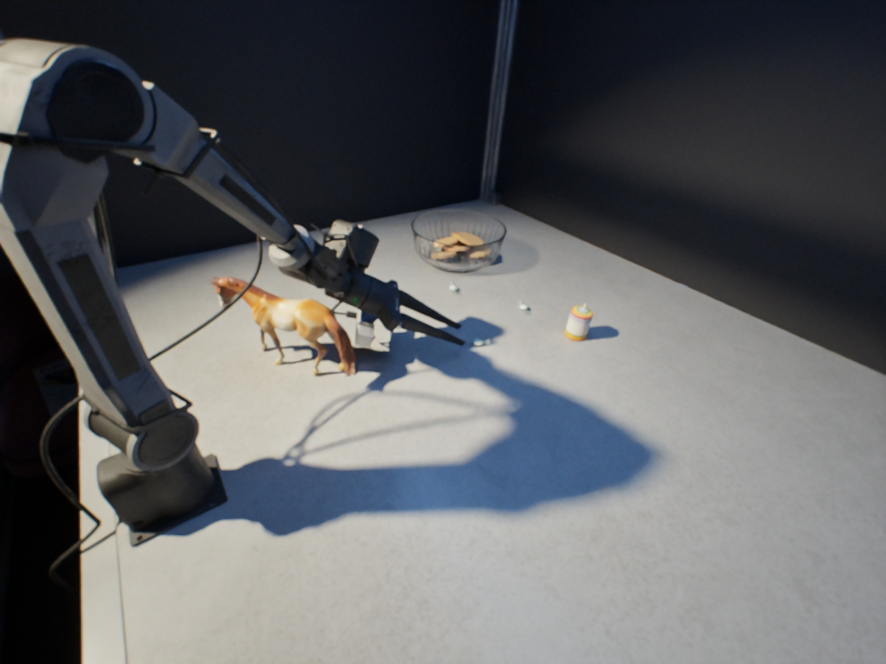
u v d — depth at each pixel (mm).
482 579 410
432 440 549
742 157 788
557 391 640
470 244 940
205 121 836
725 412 622
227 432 541
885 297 689
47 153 243
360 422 567
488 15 1078
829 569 437
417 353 698
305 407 584
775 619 395
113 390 333
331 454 522
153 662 343
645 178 952
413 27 982
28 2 628
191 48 766
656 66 858
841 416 629
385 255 1002
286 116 919
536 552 435
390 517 458
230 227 971
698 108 821
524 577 414
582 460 535
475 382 646
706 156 836
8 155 235
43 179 248
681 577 422
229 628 365
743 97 757
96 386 334
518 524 459
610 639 374
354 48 929
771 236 791
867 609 407
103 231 830
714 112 801
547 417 594
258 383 618
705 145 832
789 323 812
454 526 453
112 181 798
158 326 720
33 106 230
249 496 469
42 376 1231
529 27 1071
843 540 465
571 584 411
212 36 775
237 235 990
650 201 959
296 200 1030
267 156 938
